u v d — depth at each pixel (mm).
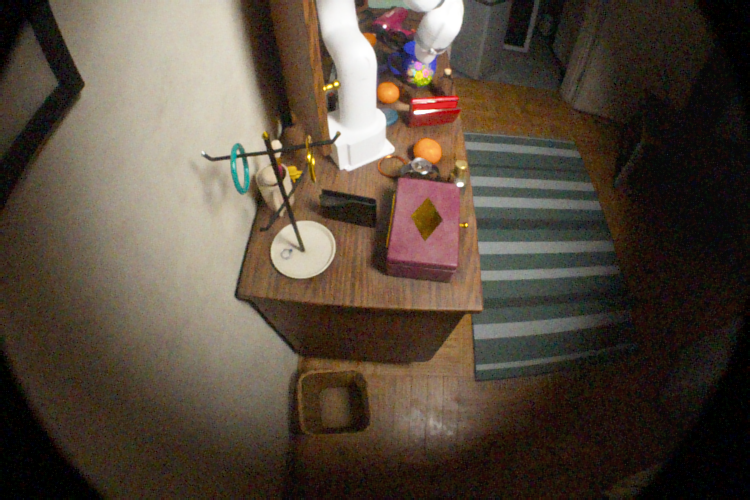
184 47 411
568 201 1660
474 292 627
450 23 600
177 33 385
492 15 1864
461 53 2194
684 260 1410
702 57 1343
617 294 1341
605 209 1633
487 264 1473
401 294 630
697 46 1308
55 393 188
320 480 977
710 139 1397
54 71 182
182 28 394
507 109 2096
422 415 1125
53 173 215
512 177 1755
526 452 996
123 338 315
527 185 1724
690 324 1188
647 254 1456
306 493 943
